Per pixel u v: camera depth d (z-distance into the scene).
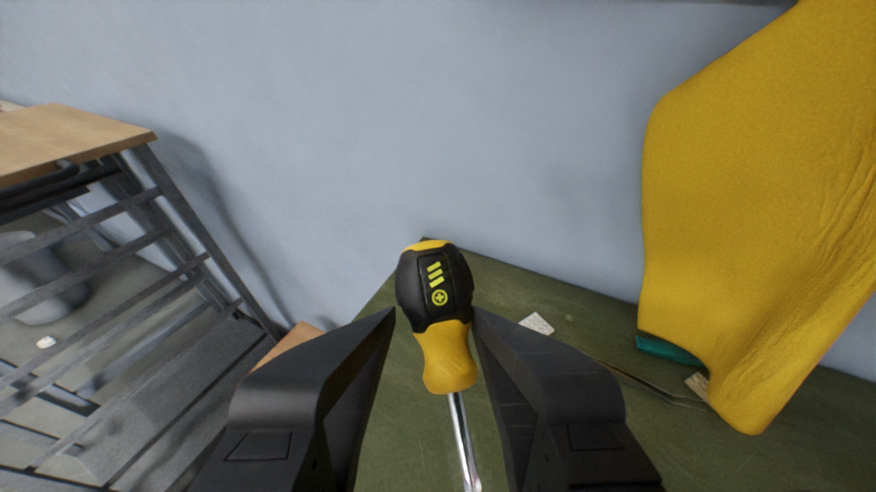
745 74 0.175
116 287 1.519
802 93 0.164
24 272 1.214
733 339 0.232
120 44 0.530
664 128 0.217
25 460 0.957
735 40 0.210
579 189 0.328
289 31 0.364
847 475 0.250
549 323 0.362
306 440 0.061
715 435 0.272
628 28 0.231
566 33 0.249
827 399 0.298
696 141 0.206
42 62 0.713
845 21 0.143
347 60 0.354
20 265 1.198
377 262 0.606
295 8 0.342
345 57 0.353
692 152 0.211
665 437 0.270
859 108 0.153
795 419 0.283
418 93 0.341
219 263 0.815
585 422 0.066
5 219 0.744
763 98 0.174
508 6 0.255
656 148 0.226
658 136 0.222
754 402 0.194
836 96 0.157
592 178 0.314
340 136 0.435
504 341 0.093
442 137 0.363
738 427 0.204
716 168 0.209
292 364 0.074
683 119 0.206
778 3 0.192
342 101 0.394
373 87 0.361
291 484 0.054
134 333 1.321
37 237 0.519
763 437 0.271
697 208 0.229
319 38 0.352
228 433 0.062
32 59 0.728
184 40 0.453
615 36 0.237
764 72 0.169
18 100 0.963
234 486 0.053
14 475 0.563
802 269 0.187
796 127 0.173
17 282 1.205
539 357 0.080
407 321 0.360
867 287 0.150
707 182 0.217
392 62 0.331
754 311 0.218
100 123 0.578
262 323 1.021
